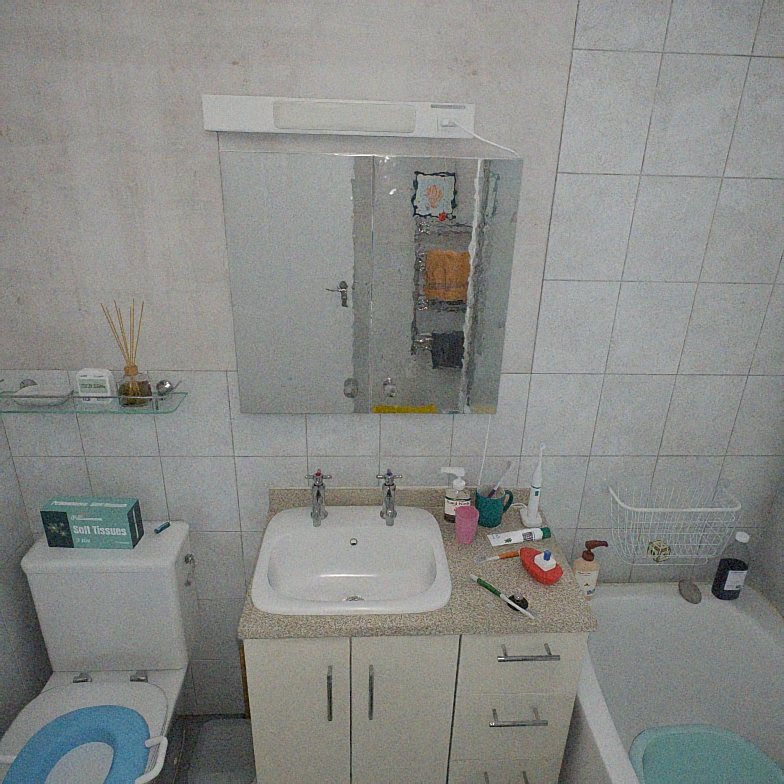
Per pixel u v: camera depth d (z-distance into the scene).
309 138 1.291
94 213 1.330
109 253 1.366
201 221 1.348
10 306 1.402
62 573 1.479
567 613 1.291
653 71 1.266
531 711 1.399
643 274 1.442
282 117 1.199
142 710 1.461
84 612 1.531
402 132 1.231
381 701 1.360
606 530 1.743
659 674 1.816
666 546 1.696
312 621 1.248
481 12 1.214
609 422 1.600
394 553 1.566
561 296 1.453
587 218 1.382
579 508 1.707
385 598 1.510
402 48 1.232
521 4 1.212
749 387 1.579
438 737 1.418
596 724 1.359
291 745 1.403
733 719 1.725
